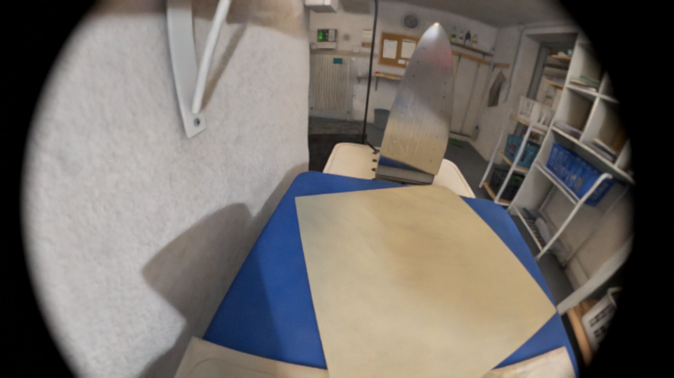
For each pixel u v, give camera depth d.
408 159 0.360
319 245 0.234
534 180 1.425
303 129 0.498
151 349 0.118
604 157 0.637
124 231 0.104
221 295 0.242
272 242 0.235
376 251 0.230
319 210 0.283
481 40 2.289
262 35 0.220
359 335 0.155
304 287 0.192
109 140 0.084
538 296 0.167
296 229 0.254
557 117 1.051
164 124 0.125
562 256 1.159
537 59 1.648
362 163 0.464
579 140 0.856
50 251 0.052
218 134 0.197
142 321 0.115
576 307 0.657
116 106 0.083
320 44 2.861
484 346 0.136
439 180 0.426
